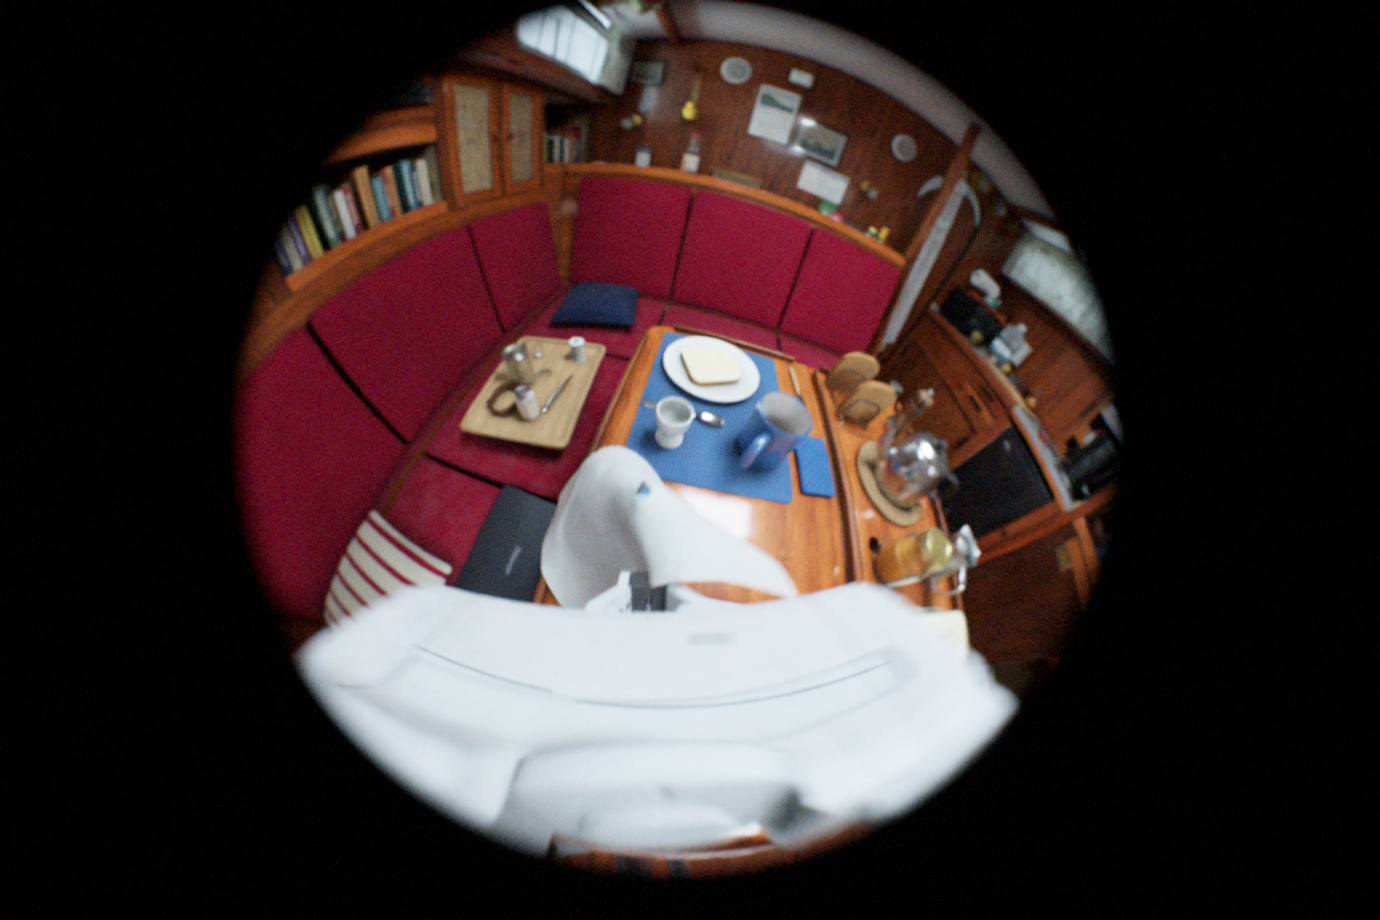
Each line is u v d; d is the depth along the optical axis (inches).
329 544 11.31
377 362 16.16
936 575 10.91
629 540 6.30
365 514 16.14
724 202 36.90
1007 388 28.81
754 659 2.25
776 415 15.20
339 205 7.01
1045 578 14.04
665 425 13.19
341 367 12.59
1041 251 18.22
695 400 17.64
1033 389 30.80
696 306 50.48
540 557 19.45
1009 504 25.28
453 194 18.19
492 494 22.34
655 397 17.20
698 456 15.02
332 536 11.78
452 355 26.16
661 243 42.87
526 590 17.55
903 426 18.70
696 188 37.36
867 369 19.24
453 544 18.13
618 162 41.50
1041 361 27.96
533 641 2.31
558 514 11.35
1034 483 20.95
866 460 16.87
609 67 19.14
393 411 19.31
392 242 14.21
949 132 16.00
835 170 34.52
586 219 40.60
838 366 19.84
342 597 9.28
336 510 12.52
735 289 46.69
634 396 17.12
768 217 37.38
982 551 28.42
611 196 37.56
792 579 11.59
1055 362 23.87
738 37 15.17
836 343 50.01
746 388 18.56
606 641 2.52
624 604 4.18
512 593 17.03
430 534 17.90
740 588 11.08
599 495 8.23
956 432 42.03
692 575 4.32
